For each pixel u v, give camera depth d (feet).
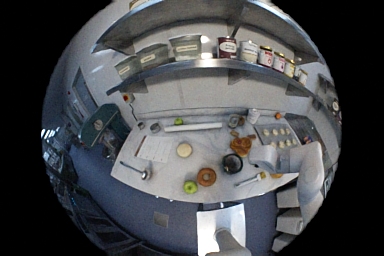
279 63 0.651
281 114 1.972
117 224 1.447
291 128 1.601
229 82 1.637
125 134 2.860
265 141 1.574
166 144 1.933
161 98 2.268
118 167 1.552
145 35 0.895
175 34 0.979
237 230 0.668
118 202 2.649
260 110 2.085
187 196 1.133
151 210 2.688
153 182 1.333
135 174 1.445
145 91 1.950
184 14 0.474
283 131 1.520
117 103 2.379
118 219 1.764
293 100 1.457
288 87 1.218
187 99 2.257
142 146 1.963
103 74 1.401
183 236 1.708
